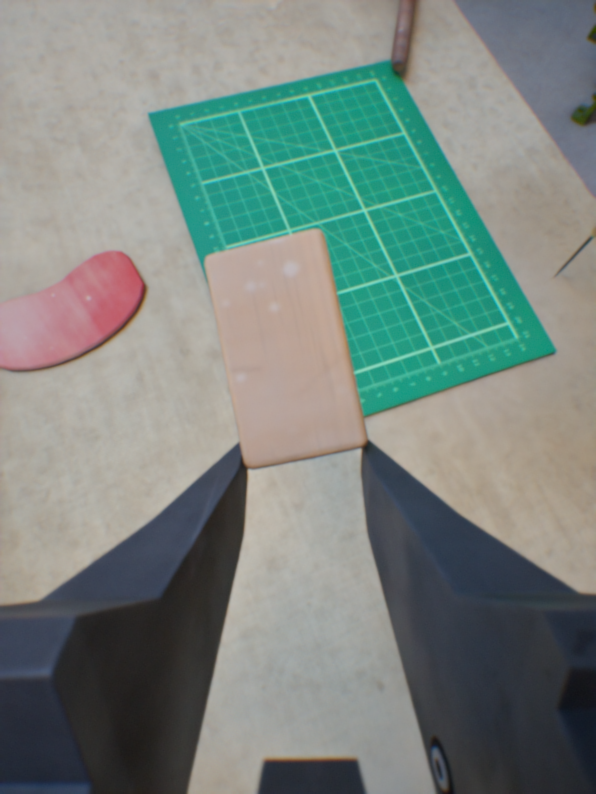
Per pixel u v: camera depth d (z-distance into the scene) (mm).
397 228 324
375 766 229
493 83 376
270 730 232
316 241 115
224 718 232
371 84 365
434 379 290
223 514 100
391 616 104
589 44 1546
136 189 328
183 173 330
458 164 349
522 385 296
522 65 1502
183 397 283
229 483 103
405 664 97
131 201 325
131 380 284
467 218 330
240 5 389
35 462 266
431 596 80
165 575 76
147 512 261
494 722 62
